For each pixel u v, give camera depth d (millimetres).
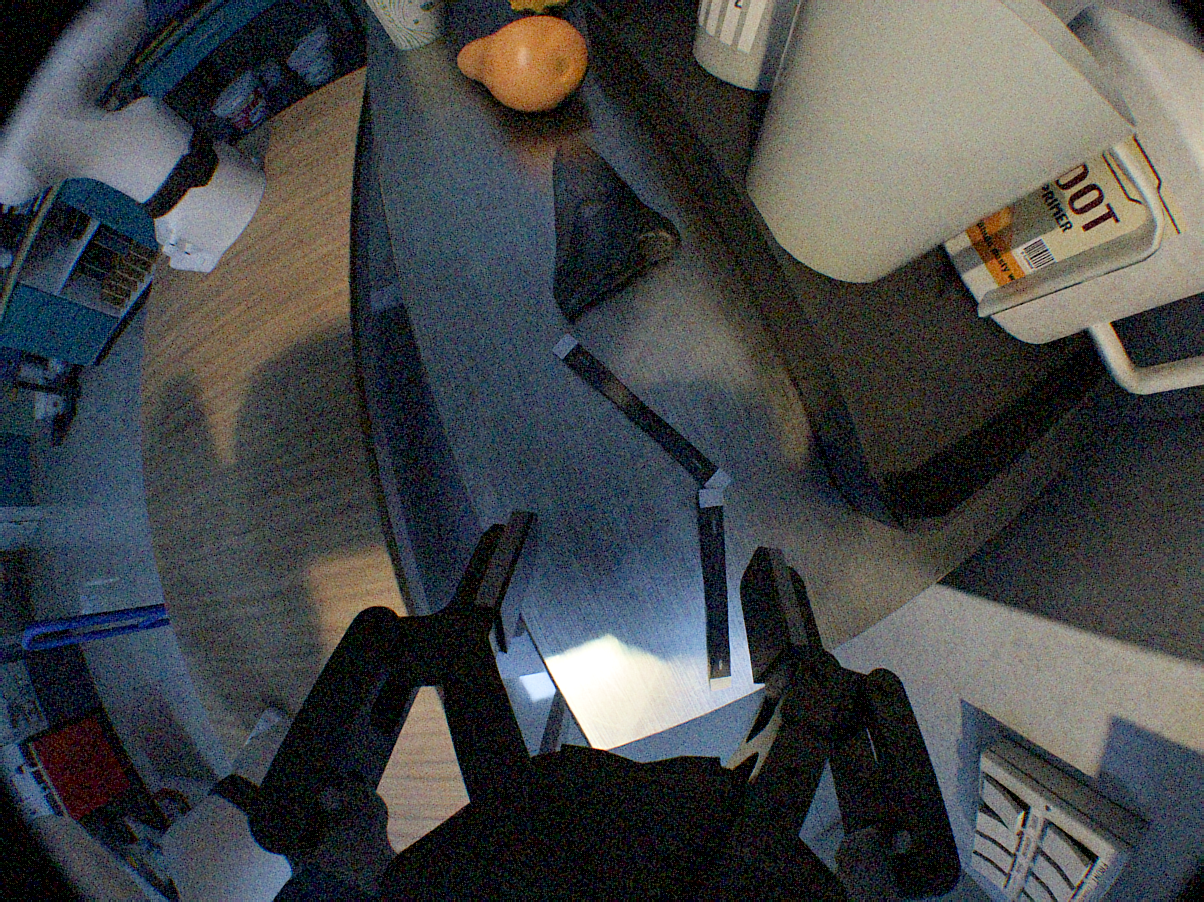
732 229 187
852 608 199
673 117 174
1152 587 98
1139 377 117
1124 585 120
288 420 307
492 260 200
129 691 890
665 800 55
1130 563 127
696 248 205
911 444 201
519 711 1031
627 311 202
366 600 303
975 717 236
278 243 314
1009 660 193
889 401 201
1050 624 153
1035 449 162
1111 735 88
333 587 302
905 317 205
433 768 297
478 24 211
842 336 202
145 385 297
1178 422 164
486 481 195
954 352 205
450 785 296
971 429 203
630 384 200
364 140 346
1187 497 109
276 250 314
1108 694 99
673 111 170
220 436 302
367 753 57
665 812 53
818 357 165
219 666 287
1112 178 68
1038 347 211
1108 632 108
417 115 204
